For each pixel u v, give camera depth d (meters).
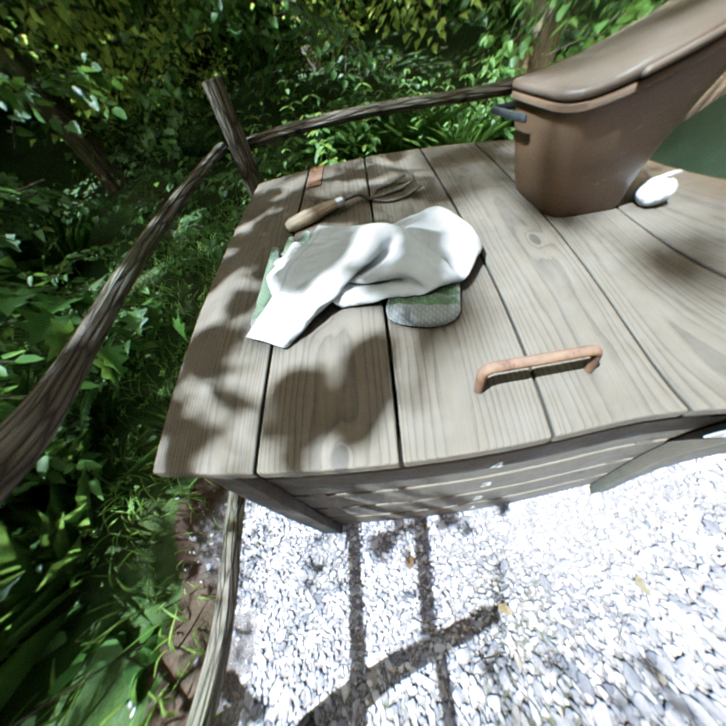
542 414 0.307
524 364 0.299
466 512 0.947
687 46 0.323
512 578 0.782
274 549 0.995
